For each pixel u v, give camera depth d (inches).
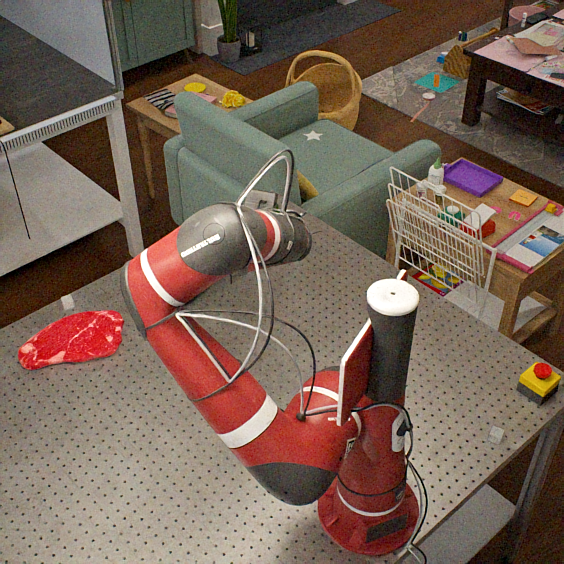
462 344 78.89
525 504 87.21
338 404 50.00
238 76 192.57
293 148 134.04
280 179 106.82
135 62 185.59
